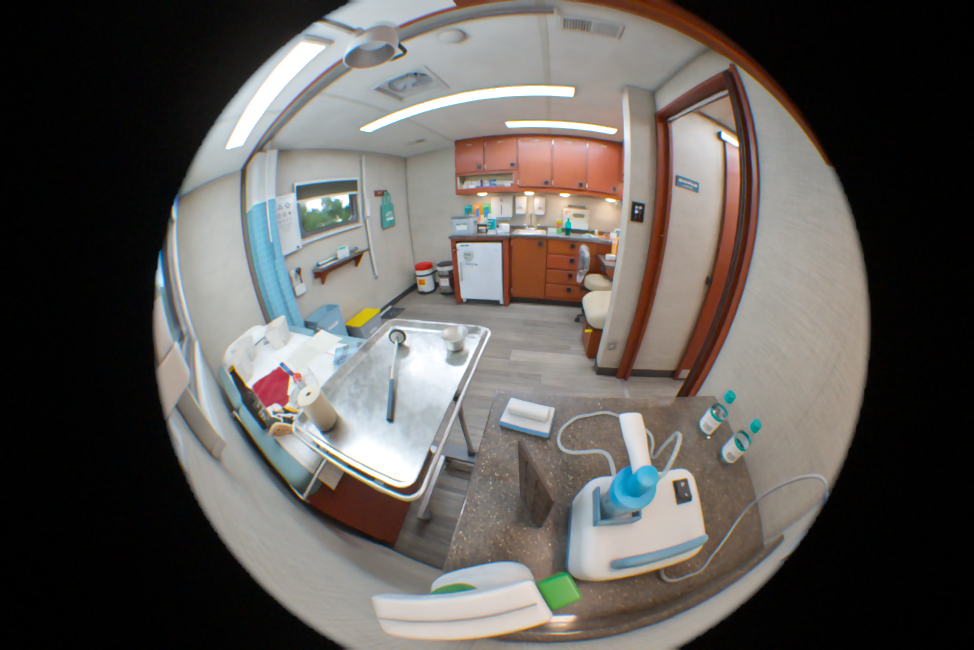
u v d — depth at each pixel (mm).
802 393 156
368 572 158
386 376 455
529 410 397
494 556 198
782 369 245
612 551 135
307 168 1090
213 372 441
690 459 291
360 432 319
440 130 1699
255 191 576
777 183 173
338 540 246
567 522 243
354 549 256
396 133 1503
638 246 1224
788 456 139
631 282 1351
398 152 2175
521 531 235
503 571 113
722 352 523
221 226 391
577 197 2576
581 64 574
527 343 2186
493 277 2674
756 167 226
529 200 2705
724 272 1098
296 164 943
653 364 1639
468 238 2486
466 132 1876
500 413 437
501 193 2707
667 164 884
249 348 566
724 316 518
